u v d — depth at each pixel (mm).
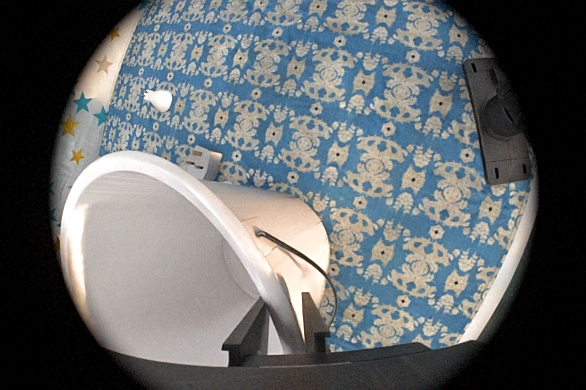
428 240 305
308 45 350
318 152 353
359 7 320
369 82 323
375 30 315
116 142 523
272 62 372
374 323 334
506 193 267
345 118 337
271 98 376
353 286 343
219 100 411
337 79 338
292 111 364
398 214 318
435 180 299
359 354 52
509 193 265
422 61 296
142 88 484
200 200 107
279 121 373
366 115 327
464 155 285
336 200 347
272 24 370
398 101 311
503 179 260
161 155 466
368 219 332
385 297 327
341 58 334
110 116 532
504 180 259
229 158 408
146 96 411
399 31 303
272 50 372
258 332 78
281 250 152
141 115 486
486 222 278
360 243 337
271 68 373
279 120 372
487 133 264
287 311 96
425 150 302
